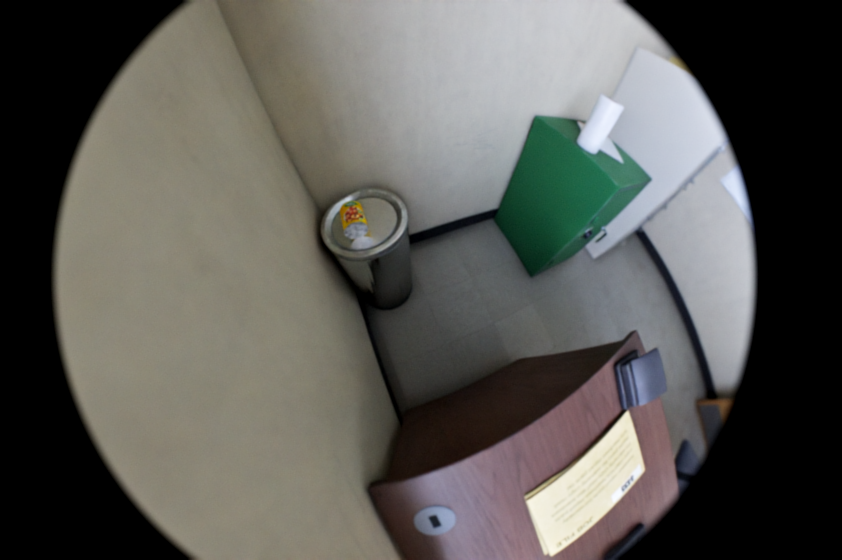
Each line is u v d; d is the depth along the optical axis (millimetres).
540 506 183
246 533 53
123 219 60
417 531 196
